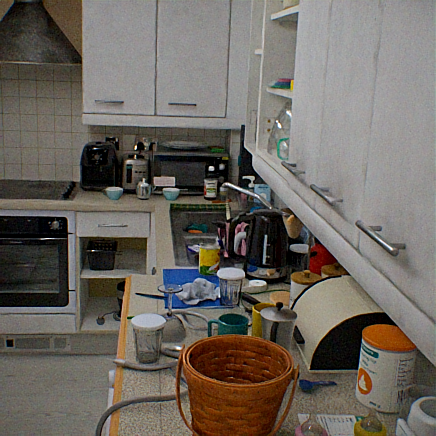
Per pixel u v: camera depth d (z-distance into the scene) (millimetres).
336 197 1221
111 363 3482
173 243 2640
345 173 1168
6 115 3708
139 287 2130
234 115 3545
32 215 3300
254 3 2404
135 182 3551
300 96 1528
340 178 1198
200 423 1244
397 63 931
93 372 3374
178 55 3426
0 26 3322
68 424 2891
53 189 3564
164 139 3841
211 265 2246
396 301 930
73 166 3823
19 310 3416
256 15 2416
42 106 3716
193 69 3453
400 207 911
